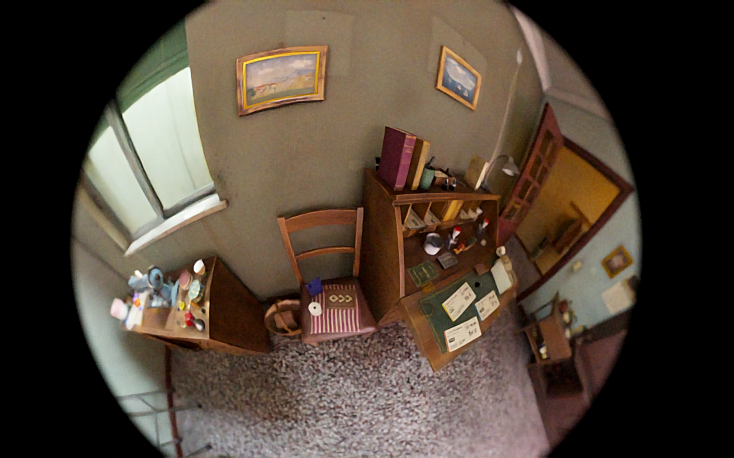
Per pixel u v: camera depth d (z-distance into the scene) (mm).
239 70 135
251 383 673
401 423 557
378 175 598
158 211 316
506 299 553
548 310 659
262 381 720
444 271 673
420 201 528
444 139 603
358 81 325
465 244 805
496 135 594
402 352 1034
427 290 606
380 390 805
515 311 1156
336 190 690
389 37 158
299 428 477
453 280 641
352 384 840
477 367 817
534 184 672
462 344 435
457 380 776
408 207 640
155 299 296
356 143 542
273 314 1077
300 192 632
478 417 397
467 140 622
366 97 388
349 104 400
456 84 324
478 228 863
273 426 429
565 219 811
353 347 1059
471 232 888
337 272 1215
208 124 226
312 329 720
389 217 547
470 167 676
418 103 430
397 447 367
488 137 609
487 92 324
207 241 569
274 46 119
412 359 985
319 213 687
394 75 313
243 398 537
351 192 725
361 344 1080
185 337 276
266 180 525
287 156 489
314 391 763
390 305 686
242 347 556
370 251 800
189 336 289
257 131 360
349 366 947
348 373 905
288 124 392
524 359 656
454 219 843
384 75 312
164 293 328
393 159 467
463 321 505
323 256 1012
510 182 1140
